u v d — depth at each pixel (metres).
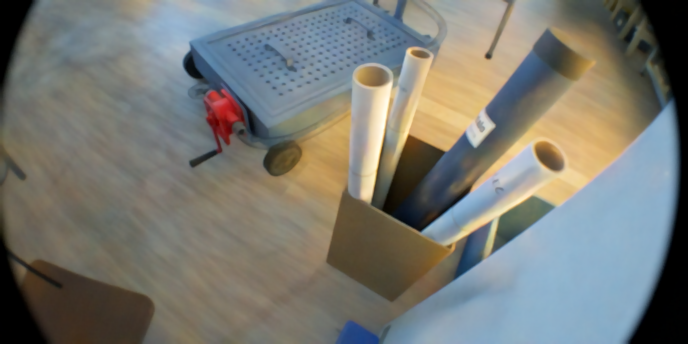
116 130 0.971
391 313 0.722
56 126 0.951
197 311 0.674
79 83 1.093
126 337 0.598
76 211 0.778
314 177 0.944
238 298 0.704
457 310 0.322
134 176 0.872
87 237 0.739
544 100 0.379
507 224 0.839
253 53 1.014
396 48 1.133
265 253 0.780
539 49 0.360
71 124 0.964
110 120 0.994
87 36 1.296
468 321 0.279
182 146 0.961
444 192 0.550
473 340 0.247
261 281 0.736
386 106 0.333
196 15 1.476
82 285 0.647
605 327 0.119
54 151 0.888
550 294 0.179
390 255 0.566
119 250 0.733
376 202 0.722
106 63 1.182
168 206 0.828
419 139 0.596
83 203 0.796
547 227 0.227
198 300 0.689
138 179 0.868
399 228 0.485
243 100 0.860
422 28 1.632
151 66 1.194
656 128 0.143
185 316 0.663
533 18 1.979
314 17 1.213
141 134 0.972
